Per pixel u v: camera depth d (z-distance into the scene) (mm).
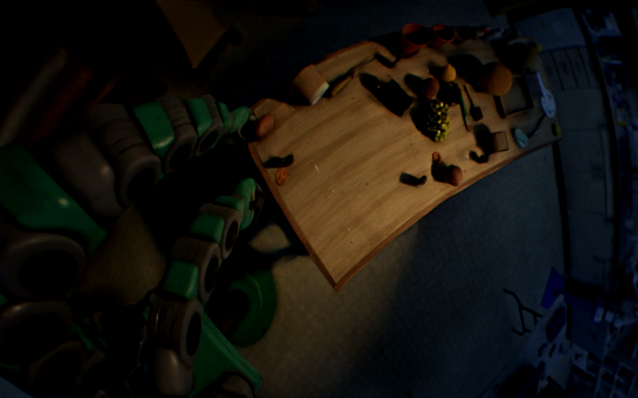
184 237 82
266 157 316
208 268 131
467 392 2756
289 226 972
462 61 457
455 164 710
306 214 490
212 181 415
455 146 672
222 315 556
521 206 2075
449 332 2182
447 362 2330
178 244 73
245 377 520
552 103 781
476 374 2726
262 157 306
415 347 1994
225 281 720
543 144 899
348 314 1478
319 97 310
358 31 416
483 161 727
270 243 929
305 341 1332
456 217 1697
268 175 351
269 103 207
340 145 452
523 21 658
